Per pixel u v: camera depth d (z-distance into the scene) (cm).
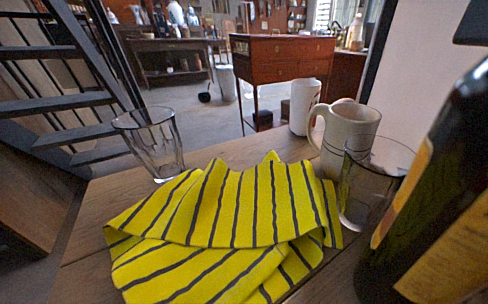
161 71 399.2
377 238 13.0
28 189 103.6
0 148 95.9
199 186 23.4
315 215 19.2
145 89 382.3
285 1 747.3
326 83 197.5
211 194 23.8
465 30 15.7
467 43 15.9
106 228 20.4
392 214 11.4
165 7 490.6
